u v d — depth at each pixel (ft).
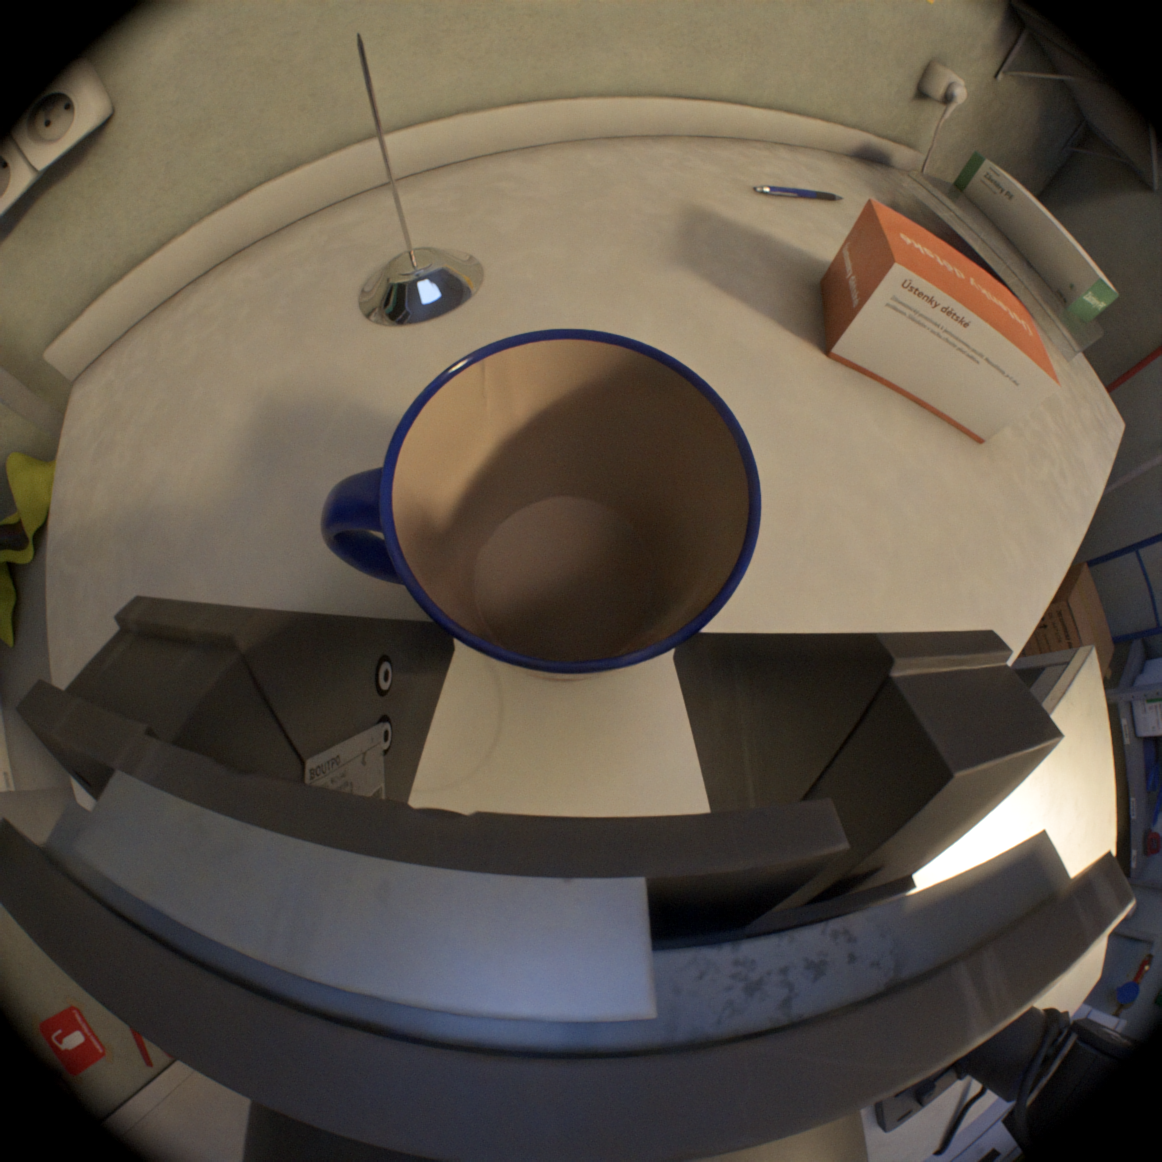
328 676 0.183
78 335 0.572
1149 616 2.181
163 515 0.583
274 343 0.690
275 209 0.741
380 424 0.647
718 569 0.314
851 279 0.656
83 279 0.479
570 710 0.557
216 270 0.769
